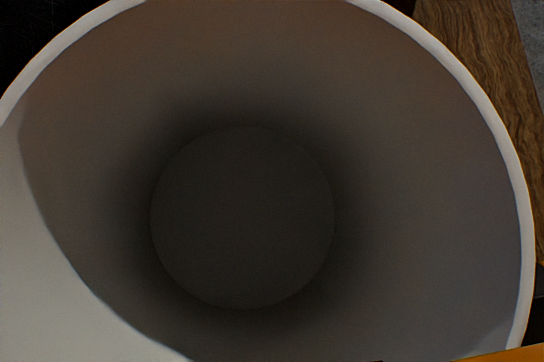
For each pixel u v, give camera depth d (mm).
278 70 138
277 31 115
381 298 148
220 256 199
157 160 185
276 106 169
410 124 122
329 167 190
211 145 199
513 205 98
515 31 354
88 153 132
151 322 160
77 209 136
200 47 122
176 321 172
